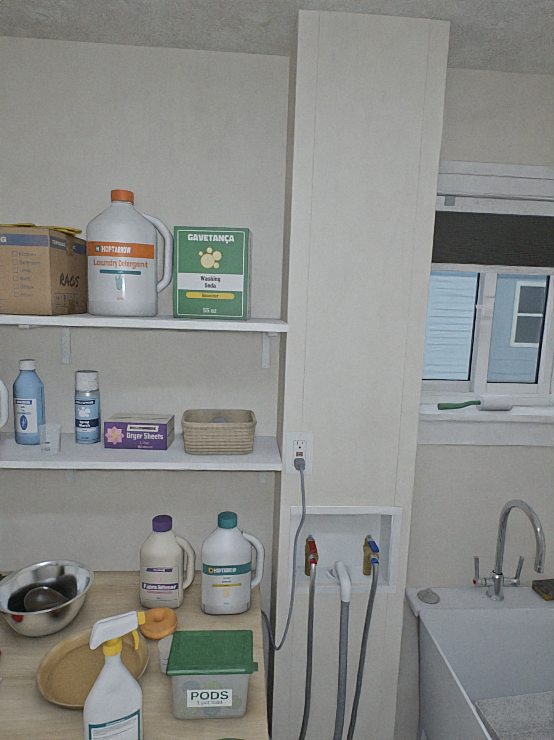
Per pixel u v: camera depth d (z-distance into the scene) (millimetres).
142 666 1093
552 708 1397
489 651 1461
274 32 1190
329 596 1311
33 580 1312
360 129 1135
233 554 1271
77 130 1297
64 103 1285
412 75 1125
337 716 1297
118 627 864
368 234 1173
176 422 1434
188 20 1151
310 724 1367
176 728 953
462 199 1413
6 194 1309
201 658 978
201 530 1490
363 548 1363
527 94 1361
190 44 1261
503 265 1455
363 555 1403
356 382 1227
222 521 1276
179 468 1198
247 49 1276
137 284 1177
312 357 1209
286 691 1346
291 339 1199
